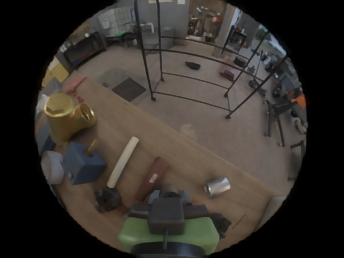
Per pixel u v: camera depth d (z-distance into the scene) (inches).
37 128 7.31
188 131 46.17
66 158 4.19
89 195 5.48
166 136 8.34
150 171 6.09
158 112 50.13
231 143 44.07
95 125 8.49
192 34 129.17
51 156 4.85
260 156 40.67
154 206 2.65
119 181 6.48
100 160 6.52
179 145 8.04
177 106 52.16
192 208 3.20
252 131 47.44
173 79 62.00
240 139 45.09
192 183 6.72
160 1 47.82
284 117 55.39
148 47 73.24
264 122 50.90
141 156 7.52
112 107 9.48
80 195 5.26
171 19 67.21
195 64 69.98
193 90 58.09
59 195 4.45
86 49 78.29
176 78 62.61
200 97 55.82
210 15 114.44
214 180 6.17
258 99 60.54
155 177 5.93
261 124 50.00
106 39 89.76
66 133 5.85
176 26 73.66
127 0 48.32
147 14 67.99
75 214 4.06
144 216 2.72
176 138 8.30
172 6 51.43
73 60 71.47
